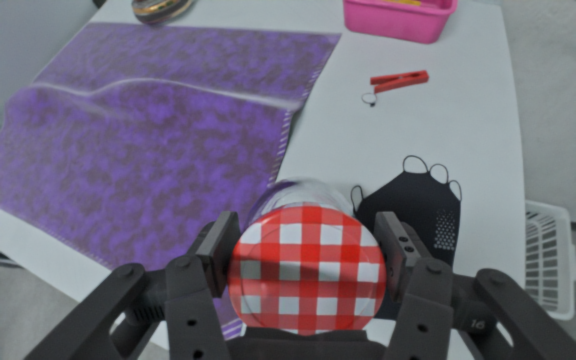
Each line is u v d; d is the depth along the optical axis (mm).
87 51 479
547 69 439
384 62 346
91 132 377
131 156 344
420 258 86
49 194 346
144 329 82
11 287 1296
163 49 430
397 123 305
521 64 454
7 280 1319
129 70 423
